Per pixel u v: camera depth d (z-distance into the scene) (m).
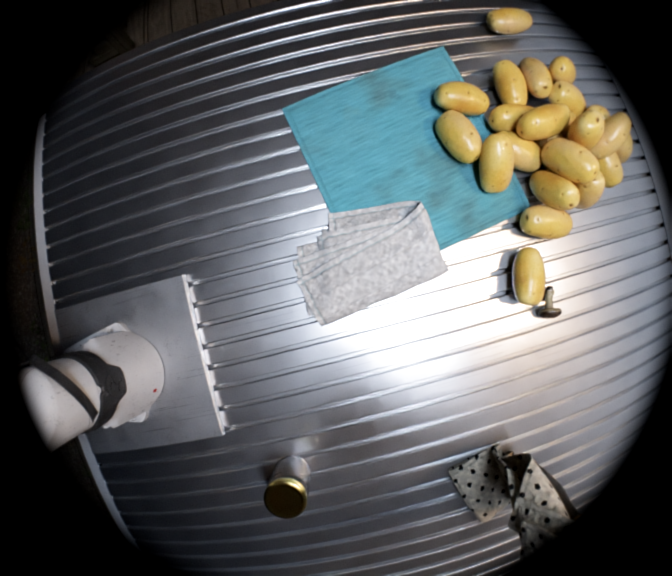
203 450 0.510
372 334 0.516
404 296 0.530
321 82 0.535
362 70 0.533
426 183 0.522
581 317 0.515
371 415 0.523
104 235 0.525
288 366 0.515
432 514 0.504
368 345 0.515
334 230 0.500
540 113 0.432
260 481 0.519
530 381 0.511
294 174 0.527
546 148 0.458
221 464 0.509
